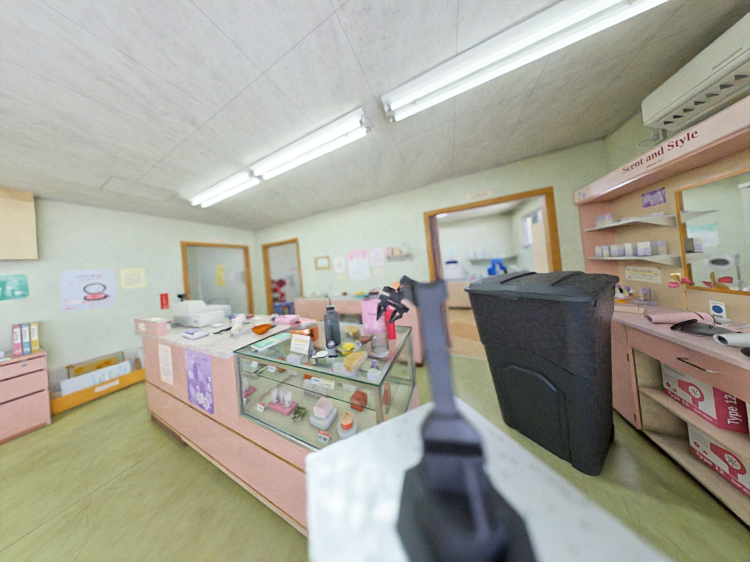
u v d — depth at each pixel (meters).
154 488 1.108
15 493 1.144
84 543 0.892
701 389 0.893
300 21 0.748
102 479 1.185
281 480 0.866
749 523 0.730
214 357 1.109
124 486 1.133
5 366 1.572
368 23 0.771
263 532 0.879
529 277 1.235
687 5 0.799
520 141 1.664
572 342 0.910
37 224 1.924
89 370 2.074
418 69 0.972
